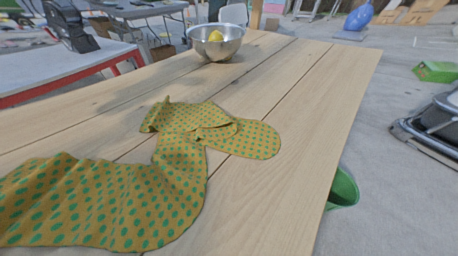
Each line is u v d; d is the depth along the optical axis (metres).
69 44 0.732
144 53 2.051
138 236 0.180
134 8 1.481
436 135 1.138
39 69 0.637
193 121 0.306
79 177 0.232
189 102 0.366
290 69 0.480
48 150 0.275
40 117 0.333
